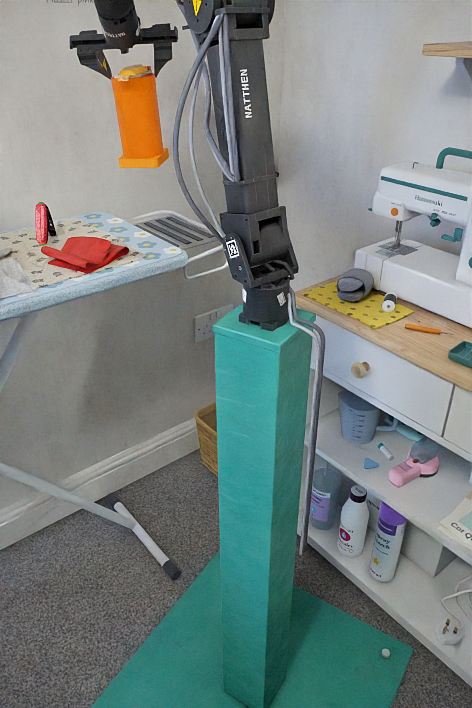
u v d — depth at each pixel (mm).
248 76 632
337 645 1313
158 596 1437
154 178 1406
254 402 776
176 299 1610
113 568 1509
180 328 1664
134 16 849
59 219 1242
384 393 1114
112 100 1259
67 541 1586
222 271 1677
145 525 1635
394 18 1218
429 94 1213
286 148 1596
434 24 1155
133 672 1261
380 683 1239
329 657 1289
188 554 1548
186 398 1803
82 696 1229
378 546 1342
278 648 1127
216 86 648
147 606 1413
